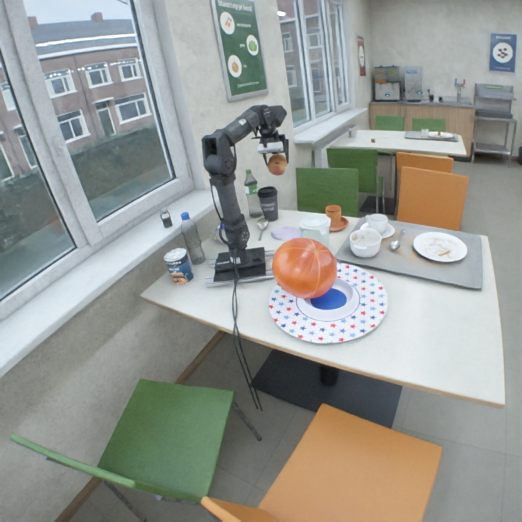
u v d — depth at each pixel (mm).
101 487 1087
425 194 1615
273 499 680
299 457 776
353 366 711
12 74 675
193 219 1237
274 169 1189
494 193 3052
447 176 1493
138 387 1054
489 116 3575
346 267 1033
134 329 1245
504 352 1384
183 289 1085
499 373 597
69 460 477
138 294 1242
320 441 808
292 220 1426
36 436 848
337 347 770
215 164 880
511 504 788
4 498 711
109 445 848
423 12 3520
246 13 1461
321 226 1066
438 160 1770
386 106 4181
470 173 3661
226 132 862
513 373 1265
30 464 818
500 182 3308
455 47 3598
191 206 1338
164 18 1058
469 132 3758
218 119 1488
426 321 787
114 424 1181
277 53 1845
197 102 1332
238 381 1562
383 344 751
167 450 831
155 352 1375
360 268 1013
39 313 805
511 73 3366
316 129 2553
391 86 4171
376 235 1108
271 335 842
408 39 3875
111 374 1153
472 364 639
